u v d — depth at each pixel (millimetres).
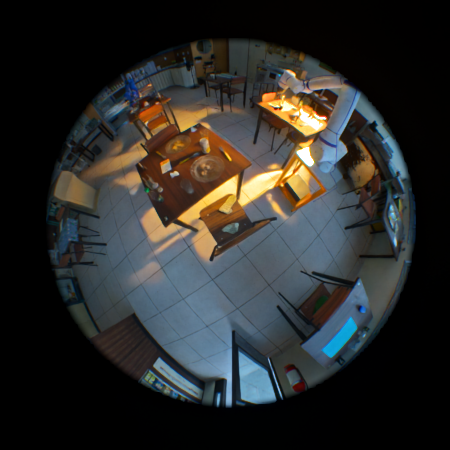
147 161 843
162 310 1229
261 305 1254
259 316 1220
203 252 1407
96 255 1372
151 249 1413
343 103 268
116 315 1145
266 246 1414
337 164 1716
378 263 918
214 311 1244
